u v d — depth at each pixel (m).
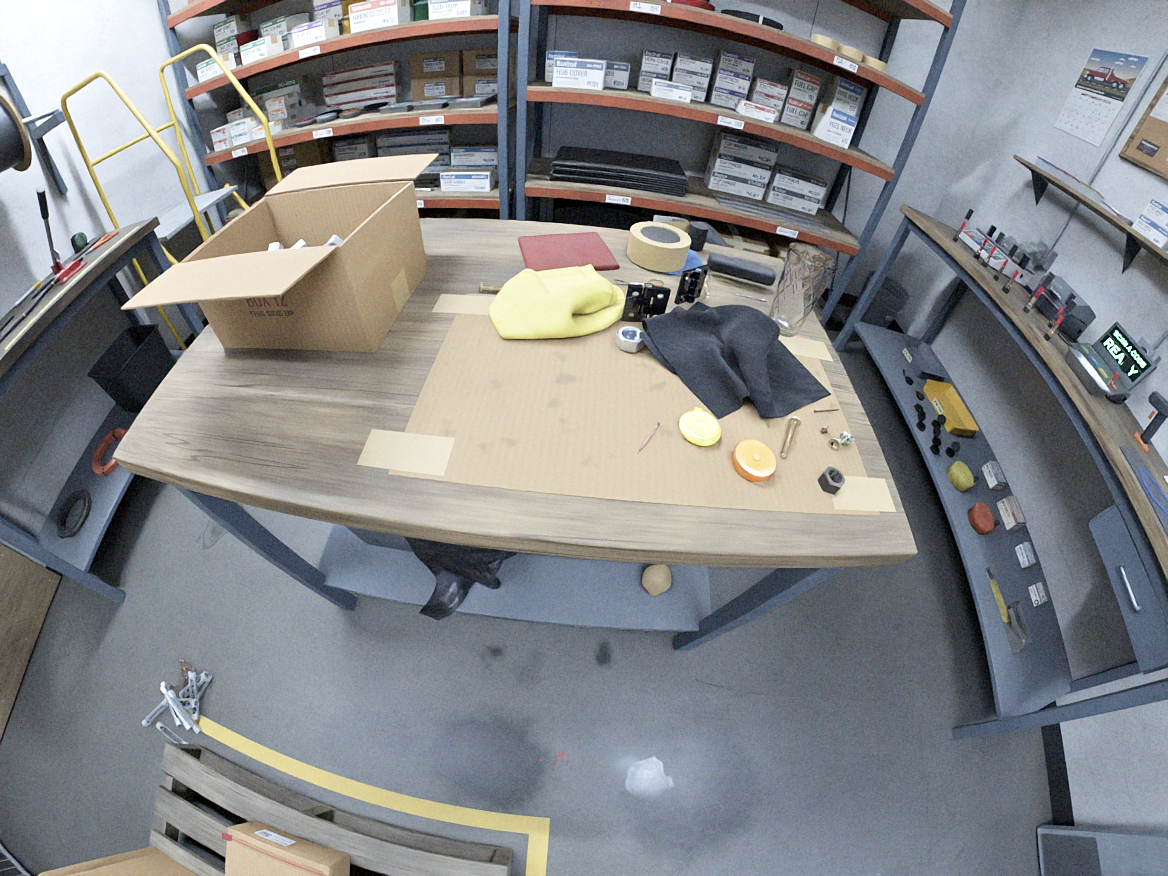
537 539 0.362
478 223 0.753
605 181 1.593
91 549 0.750
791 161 1.744
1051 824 0.493
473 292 0.591
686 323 0.554
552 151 1.852
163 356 1.150
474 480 0.391
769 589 0.617
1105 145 0.548
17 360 0.448
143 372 1.050
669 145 1.782
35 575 0.660
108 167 0.784
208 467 0.362
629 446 0.433
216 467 0.364
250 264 0.335
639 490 0.401
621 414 0.460
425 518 0.362
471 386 0.468
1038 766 0.665
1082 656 0.704
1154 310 0.526
